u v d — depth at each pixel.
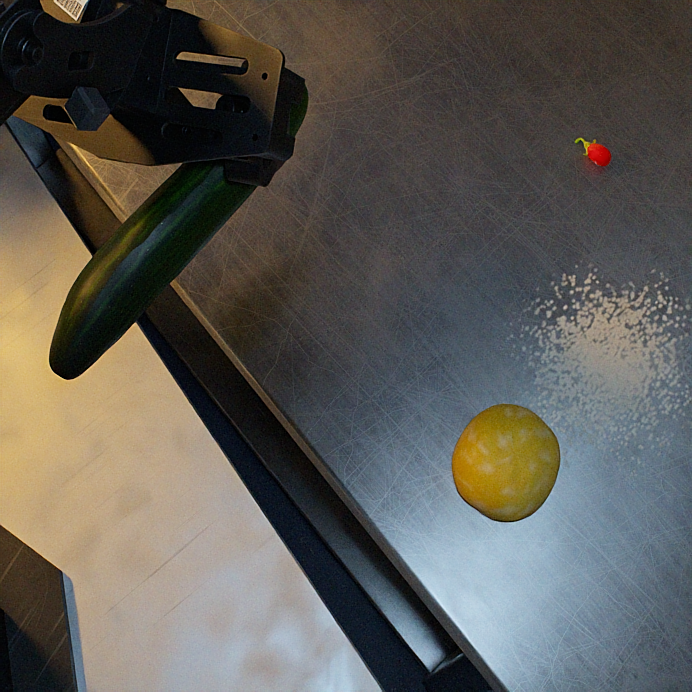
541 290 0.707
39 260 0.792
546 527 0.665
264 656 0.717
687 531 0.665
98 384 0.767
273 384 0.690
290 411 0.685
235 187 0.594
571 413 0.685
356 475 0.674
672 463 0.676
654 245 0.715
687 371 0.692
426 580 0.657
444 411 0.685
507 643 0.647
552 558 0.660
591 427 0.682
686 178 0.728
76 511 0.743
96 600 0.727
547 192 0.725
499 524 0.666
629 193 0.725
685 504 0.669
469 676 0.944
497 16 0.761
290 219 0.720
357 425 0.682
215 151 0.494
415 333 0.699
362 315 0.702
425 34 0.757
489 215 0.721
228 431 1.604
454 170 0.729
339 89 0.746
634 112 0.741
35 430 0.758
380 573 1.331
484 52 0.753
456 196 0.724
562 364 0.693
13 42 0.401
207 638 0.720
